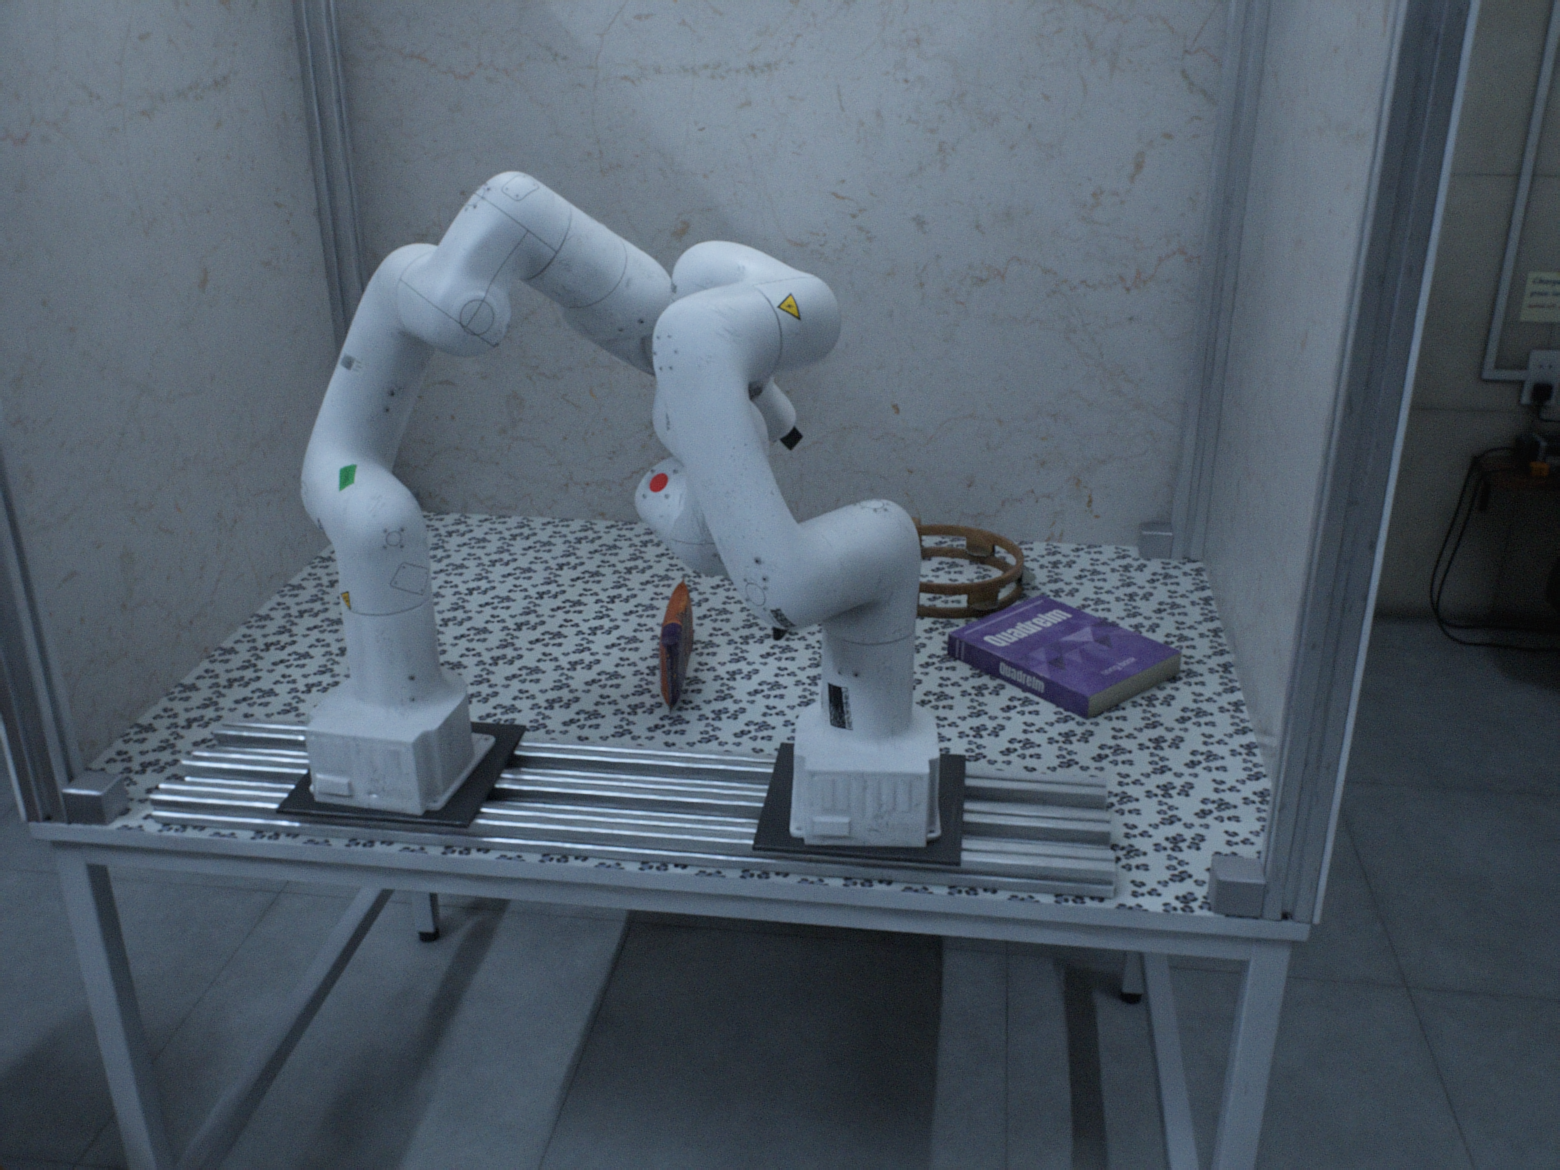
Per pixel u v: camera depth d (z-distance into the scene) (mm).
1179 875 1297
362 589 1282
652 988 2260
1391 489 1078
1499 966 2303
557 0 1797
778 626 1173
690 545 1345
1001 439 1942
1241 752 1488
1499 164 3042
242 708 1575
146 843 1369
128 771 1459
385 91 1870
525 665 1665
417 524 1285
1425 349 3210
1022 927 1286
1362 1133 1987
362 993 2251
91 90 1415
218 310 1670
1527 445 3191
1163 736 1517
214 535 1688
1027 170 1802
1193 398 1846
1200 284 1802
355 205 1921
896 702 1269
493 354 1991
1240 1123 1339
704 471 1155
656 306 1325
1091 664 1603
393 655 1310
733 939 2368
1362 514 1088
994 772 1396
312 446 1353
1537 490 3299
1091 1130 1993
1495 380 3216
